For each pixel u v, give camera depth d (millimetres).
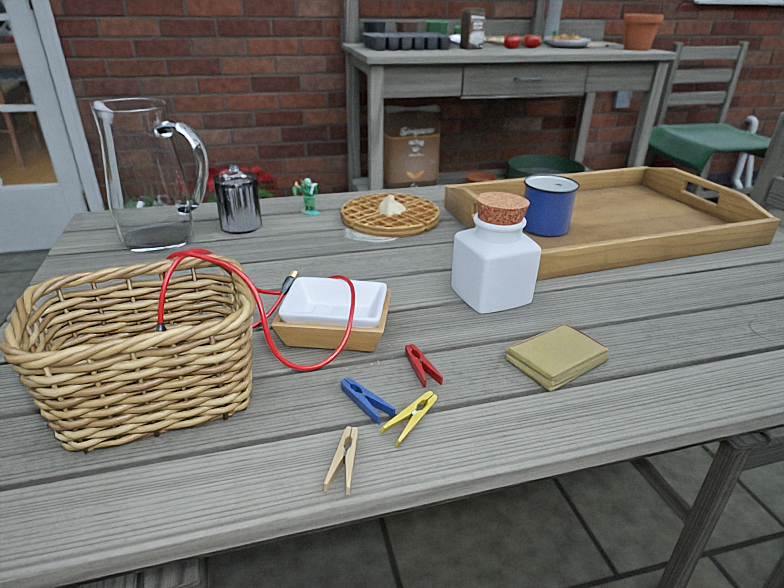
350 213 948
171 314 558
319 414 519
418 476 455
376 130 2049
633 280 779
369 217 919
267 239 875
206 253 569
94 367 417
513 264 659
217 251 832
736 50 2736
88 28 2118
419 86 2024
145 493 435
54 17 2077
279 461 466
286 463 465
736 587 1134
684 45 2789
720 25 2784
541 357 572
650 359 605
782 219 2992
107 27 2133
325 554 1183
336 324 586
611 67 2180
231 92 2361
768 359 608
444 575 1144
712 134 2779
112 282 741
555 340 603
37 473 451
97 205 2439
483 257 647
